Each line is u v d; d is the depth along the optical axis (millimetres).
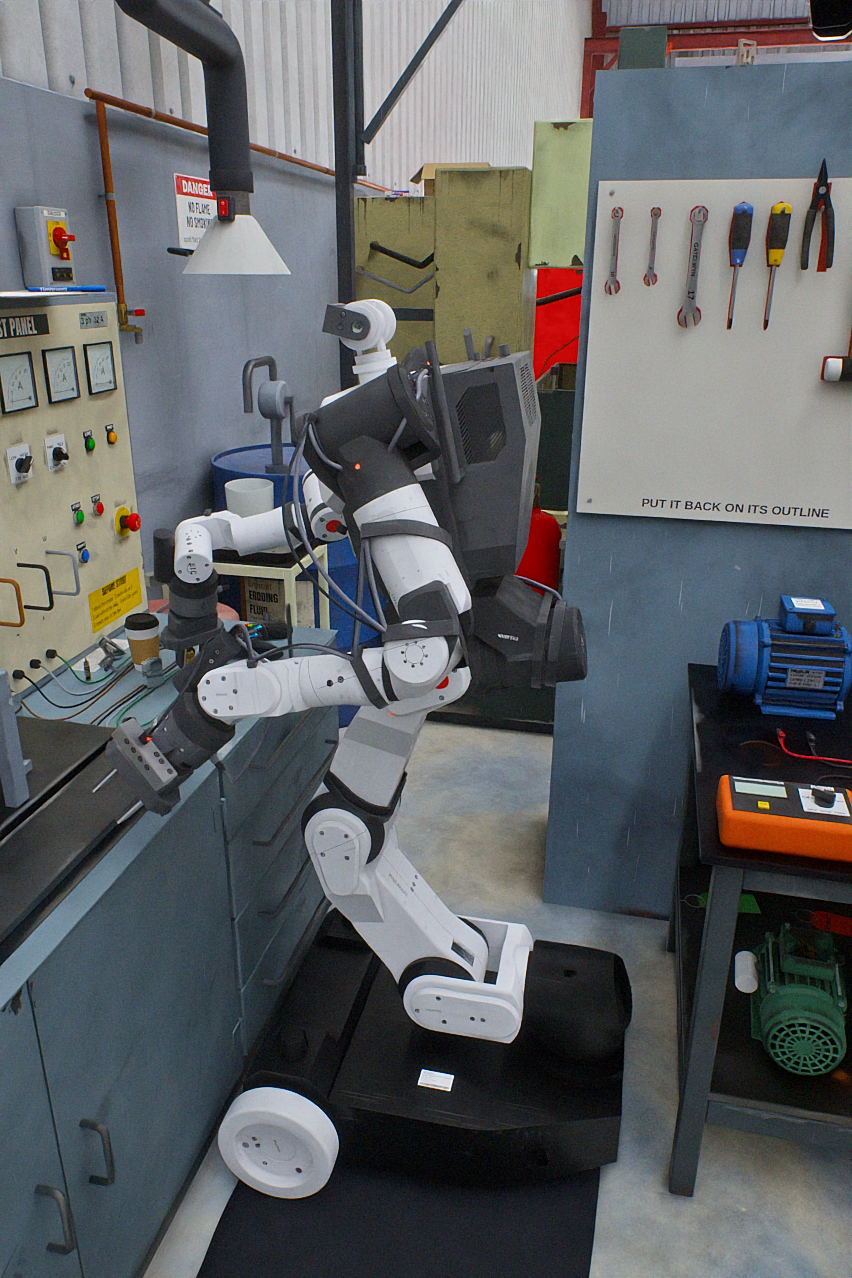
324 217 3995
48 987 1097
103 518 1918
